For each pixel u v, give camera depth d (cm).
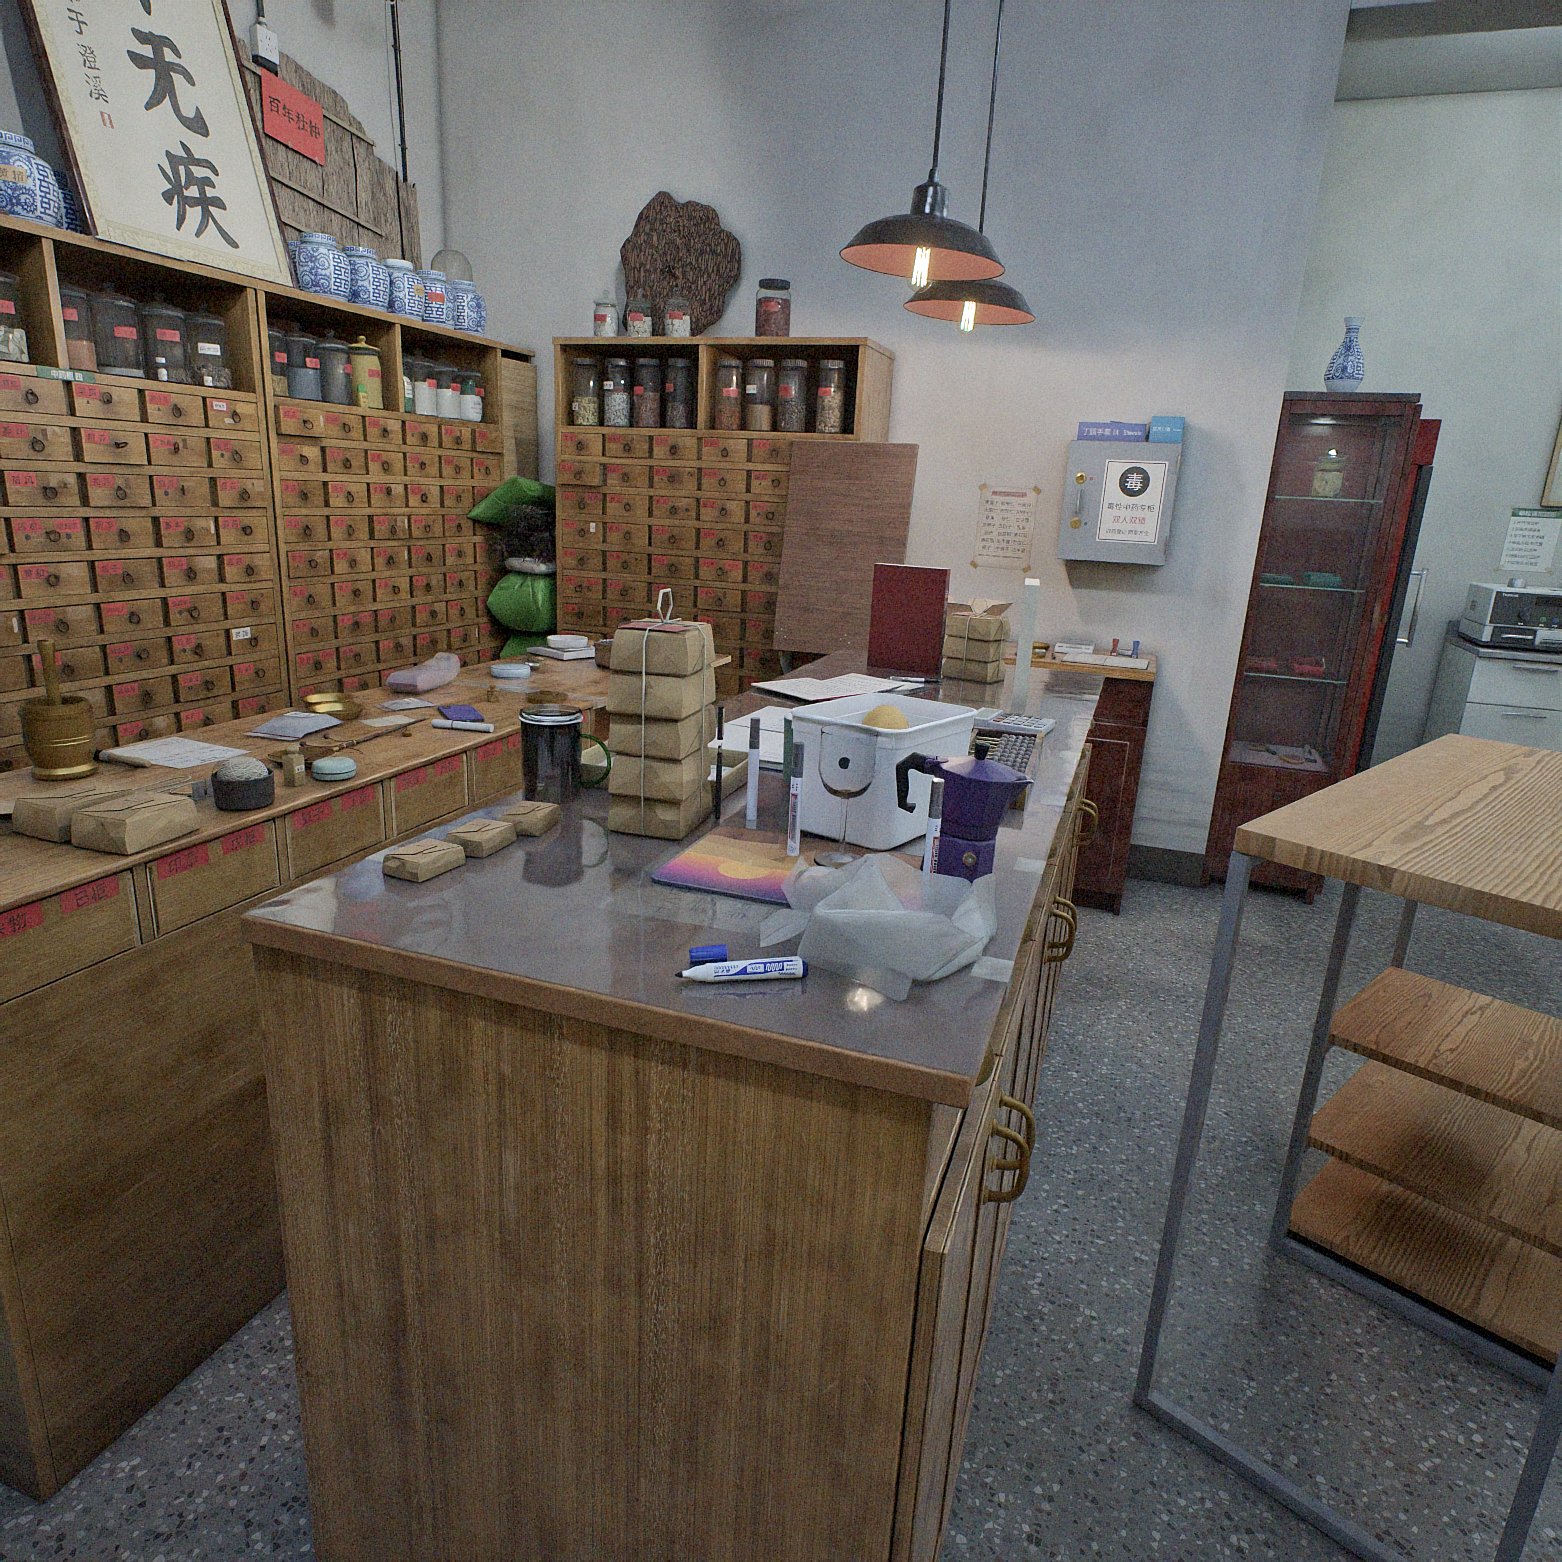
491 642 430.9
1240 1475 155.2
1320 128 325.8
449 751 203.6
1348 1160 192.7
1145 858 400.1
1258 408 350.4
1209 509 363.0
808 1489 95.7
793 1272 90.0
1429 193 476.0
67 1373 142.7
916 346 382.2
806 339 355.3
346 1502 120.2
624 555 399.1
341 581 346.1
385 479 359.1
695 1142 90.1
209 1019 157.5
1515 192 465.6
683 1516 102.0
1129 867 403.0
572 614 412.9
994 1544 143.1
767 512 375.4
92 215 262.3
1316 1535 146.7
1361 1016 198.1
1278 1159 231.9
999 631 247.4
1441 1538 147.1
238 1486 146.0
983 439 382.4
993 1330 180.1
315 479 329.4
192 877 151.2
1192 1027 289.3
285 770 174.8
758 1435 96.1
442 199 430.0
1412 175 476.4
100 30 270.3
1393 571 390.7
